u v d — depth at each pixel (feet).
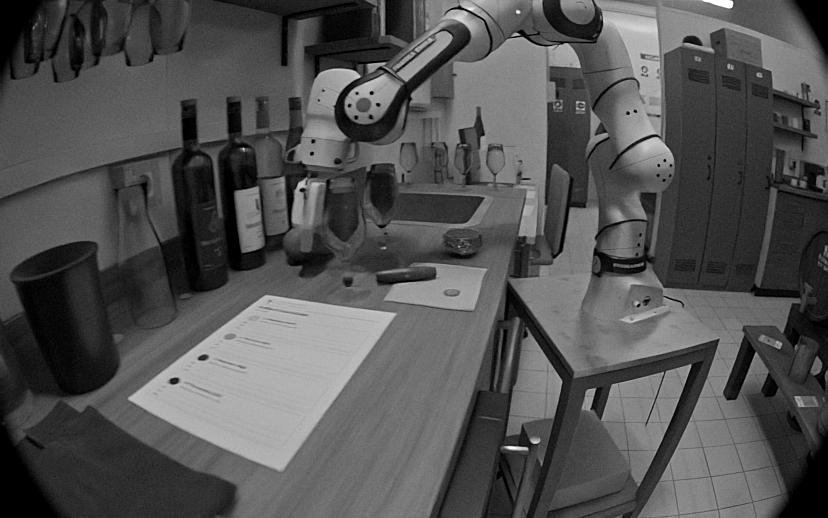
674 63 7.689
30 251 1.286
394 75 1.893
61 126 1.393
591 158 2.723
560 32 2.024
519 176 9.151
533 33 2.273
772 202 7.203
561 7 1.877
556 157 16.756
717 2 10.281
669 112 8.563
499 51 8.394
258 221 2.319
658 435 4.444
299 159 2.289
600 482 2.895
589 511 2.850
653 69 15.459
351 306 1.891
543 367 6.369
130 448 0.788
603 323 2.653
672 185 8.620
